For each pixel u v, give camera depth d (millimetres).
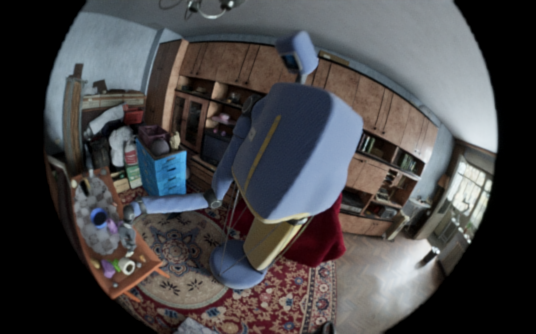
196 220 1221
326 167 389
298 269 931
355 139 441
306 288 680
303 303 493
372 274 688
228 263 750
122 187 895
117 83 1288
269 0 895
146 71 1812
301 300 532
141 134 1013
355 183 1417
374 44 947
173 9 979
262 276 711
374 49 1032
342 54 1555
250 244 831
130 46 1197
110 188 504
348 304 360
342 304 387
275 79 1465
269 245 653
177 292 322
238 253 887
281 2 895
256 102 555
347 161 472
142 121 1831
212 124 1996
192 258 747
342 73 1263
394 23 482
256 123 513
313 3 781
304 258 991
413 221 1470
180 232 962
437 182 1152
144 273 193
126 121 1369
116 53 955
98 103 827
